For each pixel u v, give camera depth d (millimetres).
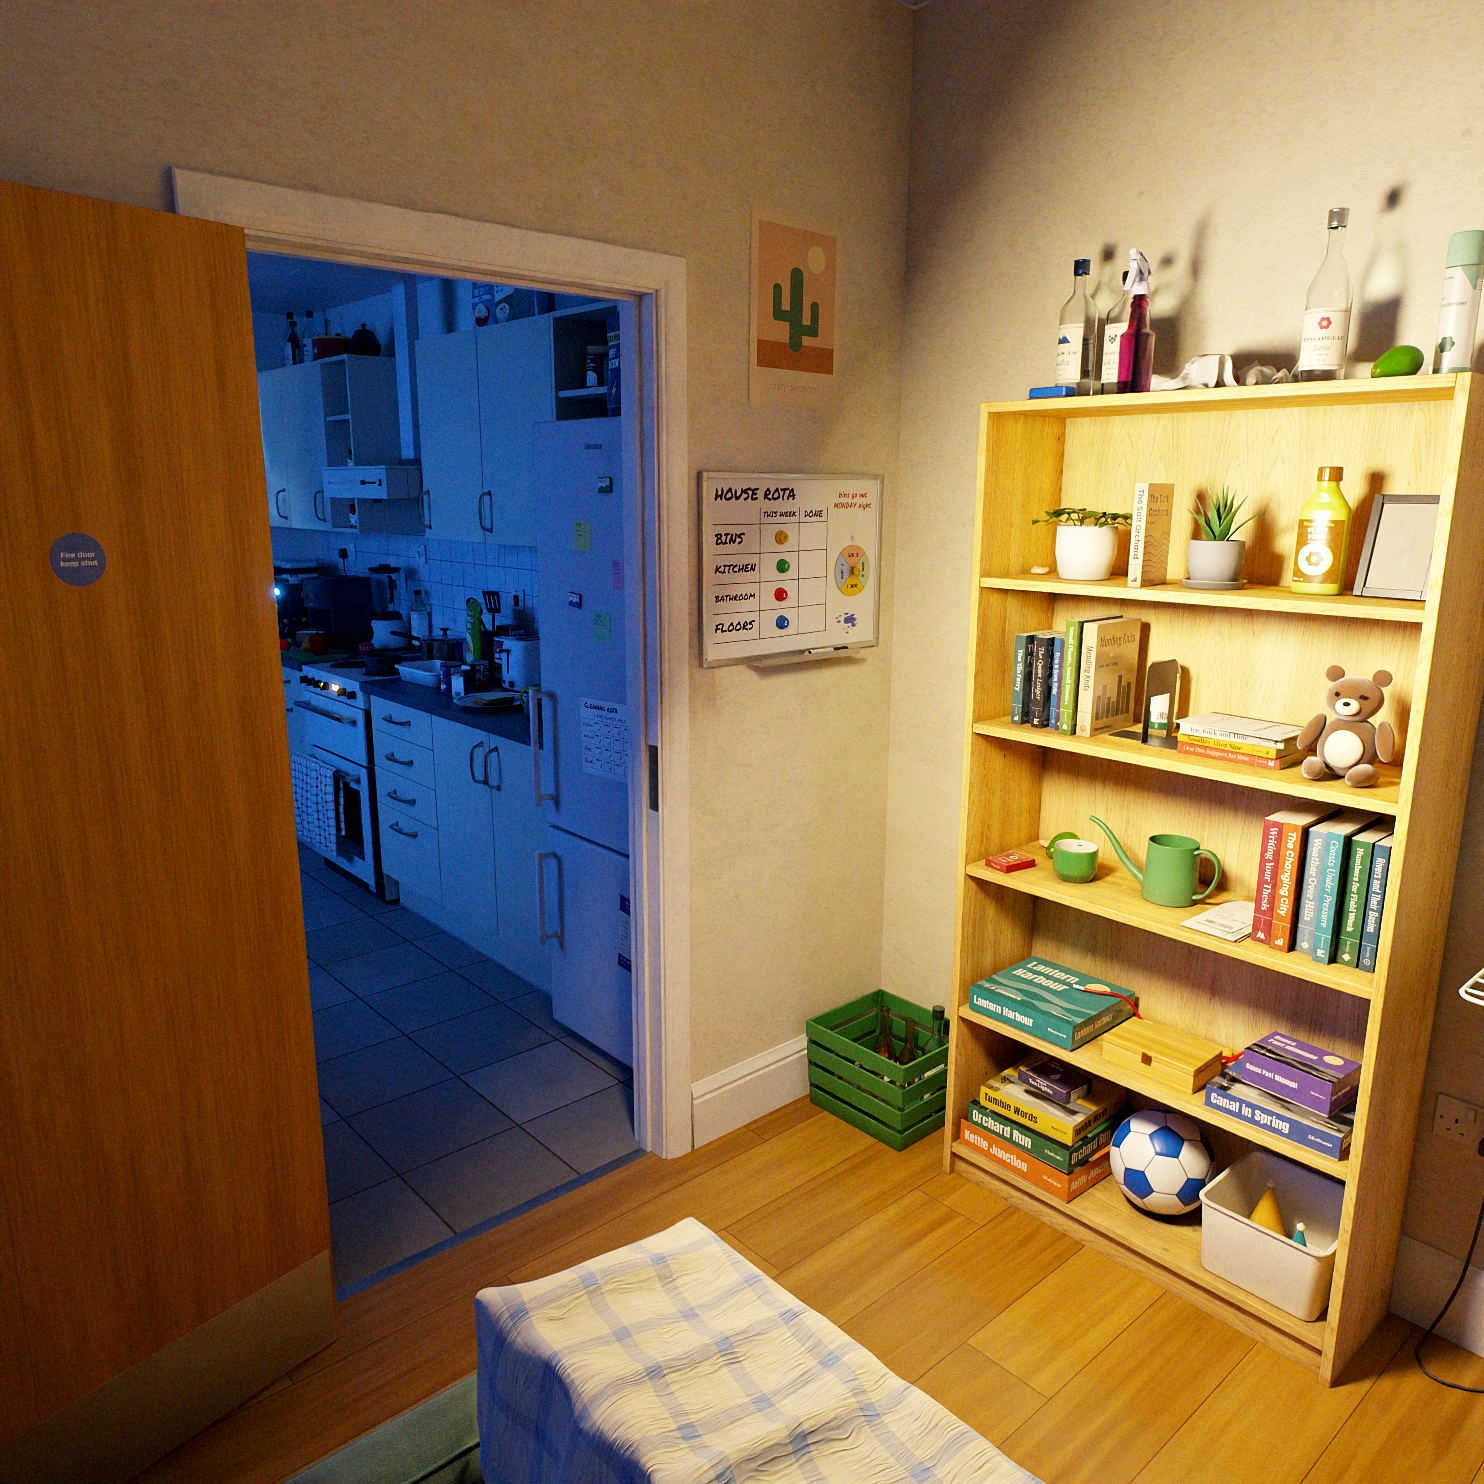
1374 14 1987
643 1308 1206
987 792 2557
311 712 4623
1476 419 1731
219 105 1746
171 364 1681
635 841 2649
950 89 2652
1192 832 2434
